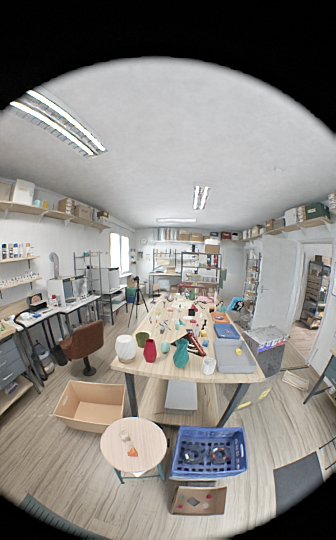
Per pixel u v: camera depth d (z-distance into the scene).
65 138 0.597
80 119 0.413
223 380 0.589
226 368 0.610
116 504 0.300
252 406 1.125
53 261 2.002
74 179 1.428
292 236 1.971
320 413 0.604
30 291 1.631
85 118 0.431
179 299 1.917
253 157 0.829
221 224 4.108
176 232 5.078
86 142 0.723
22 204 1.004
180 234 4.994
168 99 0.326
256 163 0.912
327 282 2.438
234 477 0.454
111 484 0.471
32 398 1.095
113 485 0.466
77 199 2.146
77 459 0.622
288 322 2.222
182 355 0.662
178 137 0.800
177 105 0.385
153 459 0.400
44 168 0.938
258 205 2.064
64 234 2.141
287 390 1.163
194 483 0.488
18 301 1.418
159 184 1.899
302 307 2.928
